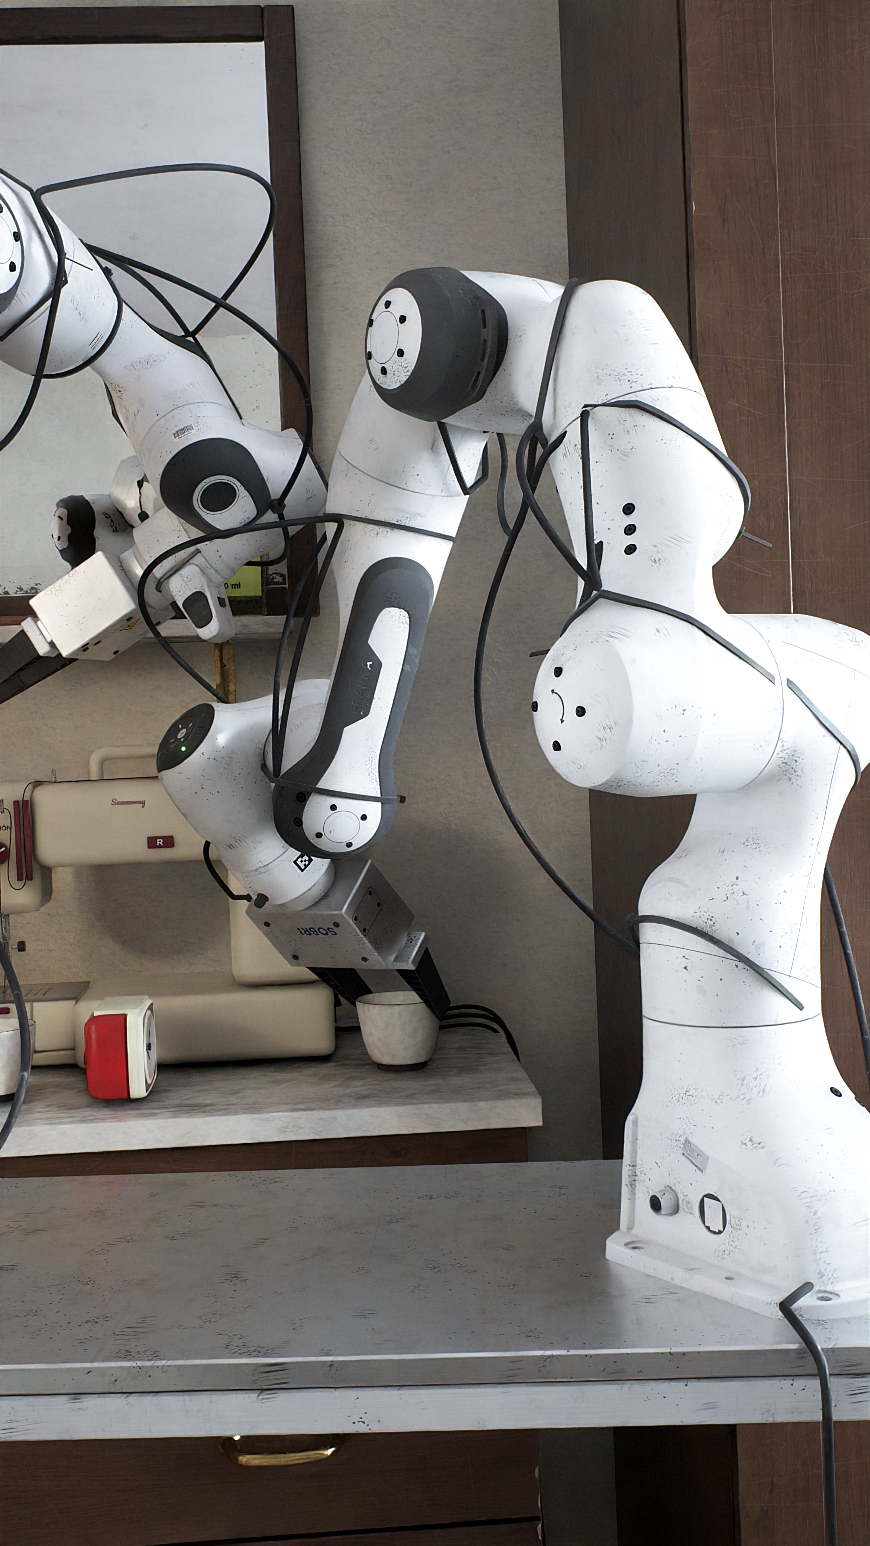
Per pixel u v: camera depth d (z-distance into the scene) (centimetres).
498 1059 162.9
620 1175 119.5
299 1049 165.0
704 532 101.4
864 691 103.3
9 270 108.9
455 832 192.3
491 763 116.9
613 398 105.1
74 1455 144.6
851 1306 89.9
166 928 190.2
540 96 190.9
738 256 132.4
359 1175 122.3
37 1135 142.6
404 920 152.8
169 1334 91.5
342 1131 144.4
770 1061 98.9
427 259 190.4
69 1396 88.0
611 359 105.9
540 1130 193.9
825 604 134.4
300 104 189.0
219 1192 119.3
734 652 98.2
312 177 189.3
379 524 127.4
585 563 104.6
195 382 146.2
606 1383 86.8
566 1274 98.7
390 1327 91.1
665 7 137.2
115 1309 95.8
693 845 105.0
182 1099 150.8
